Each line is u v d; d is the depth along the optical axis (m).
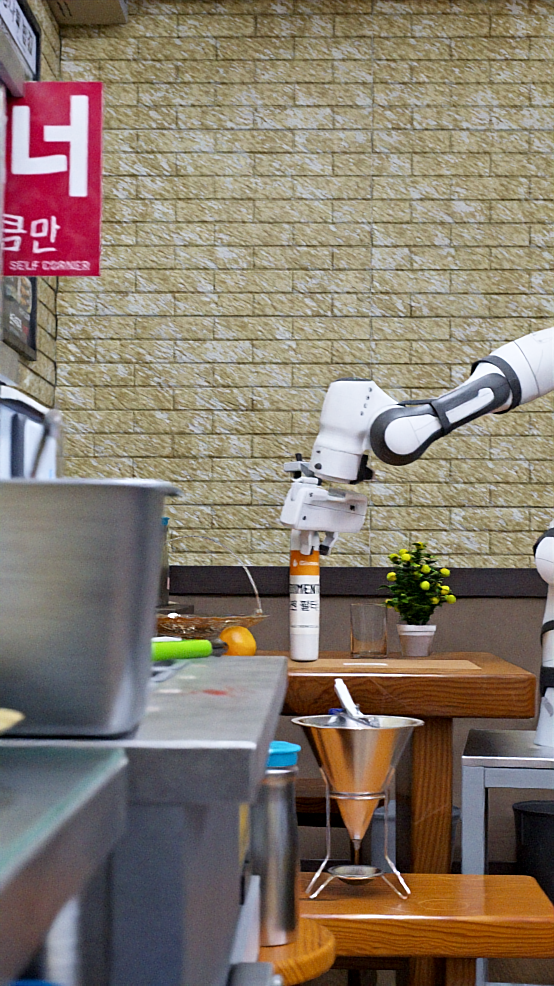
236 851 1.468
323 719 2.380
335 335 4.418
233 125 4.453
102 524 0.892
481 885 2.370
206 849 1.067
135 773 0.889
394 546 4.386
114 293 4.445
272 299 4.426
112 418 4.422
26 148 1.844
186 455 4.413
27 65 3.925
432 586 3.088
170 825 0.890
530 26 4.445
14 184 1.842
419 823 2.627
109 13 4.334
